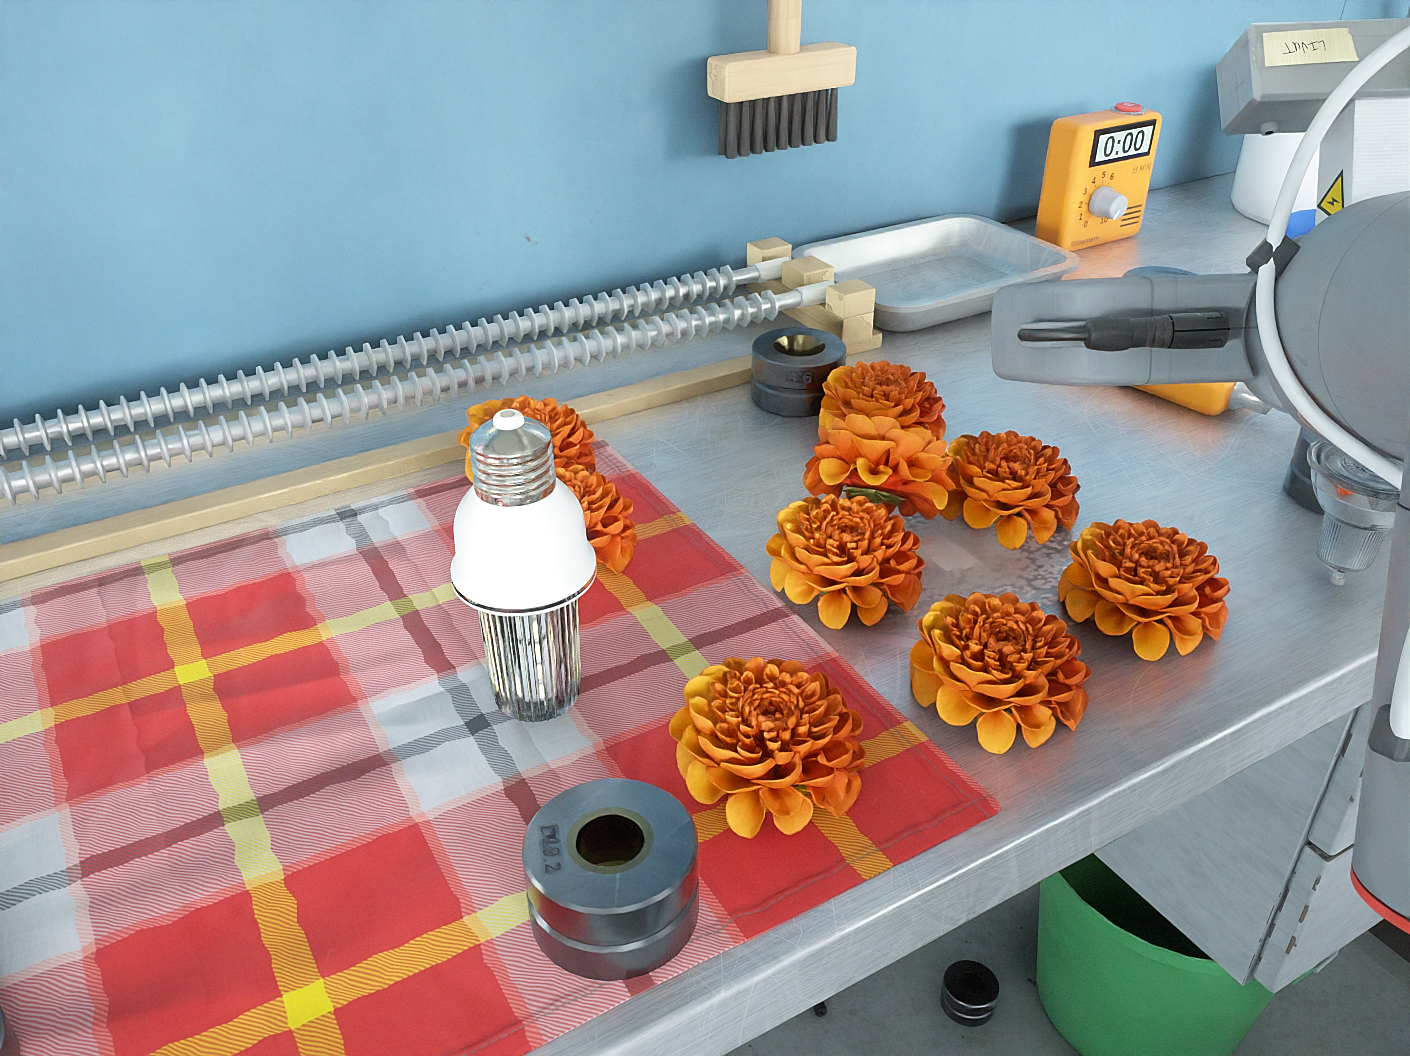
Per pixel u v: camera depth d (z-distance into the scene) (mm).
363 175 615
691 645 451
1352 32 351
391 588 484
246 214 594
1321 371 331
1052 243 815
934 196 822
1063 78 832
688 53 676
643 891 314
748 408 621
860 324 664
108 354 592
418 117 615
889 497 496
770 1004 339
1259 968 671
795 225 773
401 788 389
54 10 513
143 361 602
